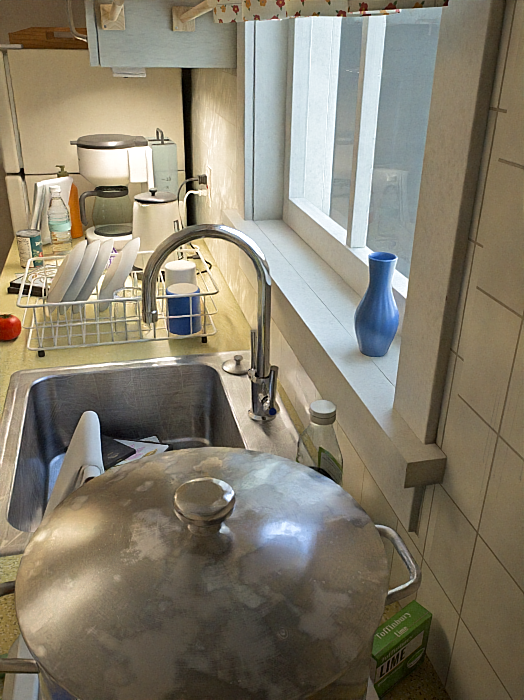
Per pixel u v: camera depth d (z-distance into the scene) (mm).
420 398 660
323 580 398
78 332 1490
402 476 648
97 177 1931
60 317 1565
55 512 465
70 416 1339
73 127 2118
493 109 515
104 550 411
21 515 1018
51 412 1320
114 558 404
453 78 546
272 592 383
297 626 369
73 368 1326
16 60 1998
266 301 1069
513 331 515
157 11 1293
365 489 873
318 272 1134
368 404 732
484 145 531
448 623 670
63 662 355
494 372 547
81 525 439
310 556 411
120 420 1369
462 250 573
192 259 1980
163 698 335
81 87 2072
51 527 447
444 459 643
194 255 1884
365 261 1010
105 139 1925
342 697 383
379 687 665
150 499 453
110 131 2150
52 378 1298
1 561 847
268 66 1304
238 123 1403
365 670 412
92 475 649
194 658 349
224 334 1494
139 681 341
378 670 648
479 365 568
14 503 982
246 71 1303
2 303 1638
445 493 651
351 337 893
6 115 2057
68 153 2149
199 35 1329
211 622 364
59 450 1356
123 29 1282
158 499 452
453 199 563
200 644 355
